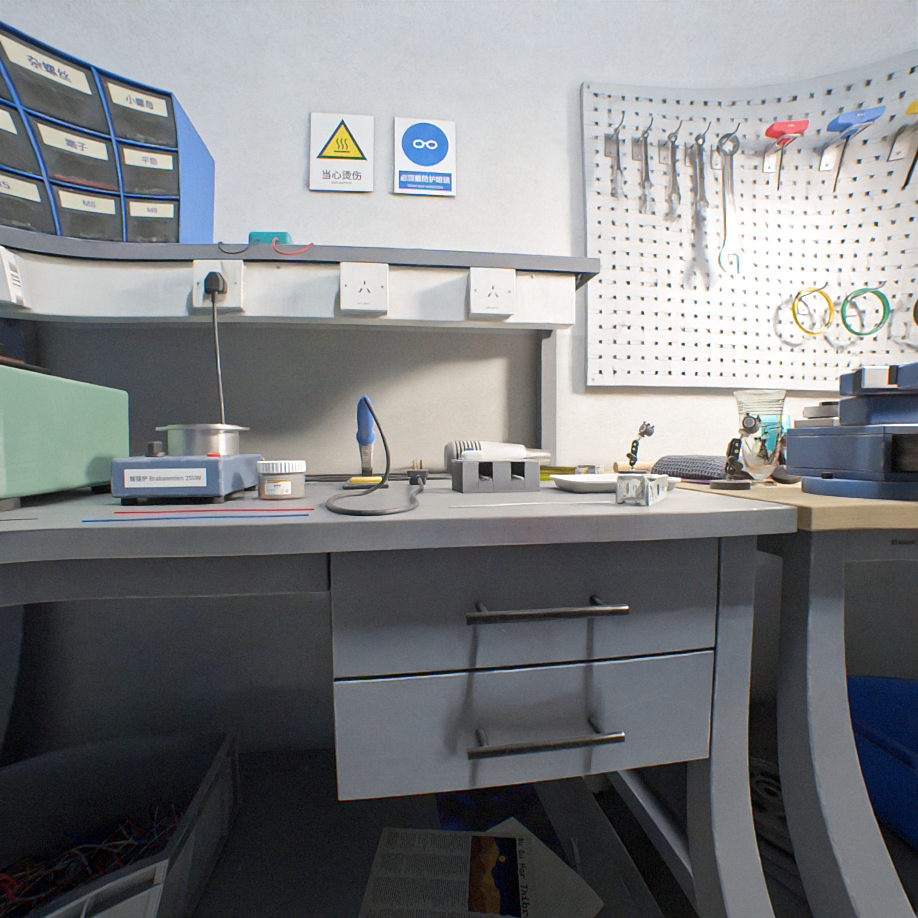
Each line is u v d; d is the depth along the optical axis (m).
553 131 1.275
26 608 1.064
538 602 0.554
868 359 1.409
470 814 0.979
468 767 0.549
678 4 1.310
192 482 0.628
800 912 0.846
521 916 0.773
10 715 1.066
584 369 1.308
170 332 1.158
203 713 1.198
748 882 0.603
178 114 0.918
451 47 1.229
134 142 0.903
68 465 0.671
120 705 1.169
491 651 0.548
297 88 1.179
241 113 1.162
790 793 0.651
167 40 1.140
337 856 0.876
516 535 0.516
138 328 1.147
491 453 1.166
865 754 1.022
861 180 1.379
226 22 1.155
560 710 0.562
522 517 0.517
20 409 0.587
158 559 0.504
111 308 0.906
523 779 0.559
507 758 0.555
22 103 0.889
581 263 1.024
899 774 0.984
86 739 1.162
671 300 1.312
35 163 1.010
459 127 1.239
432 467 1.259
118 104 0.932
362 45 1.198
